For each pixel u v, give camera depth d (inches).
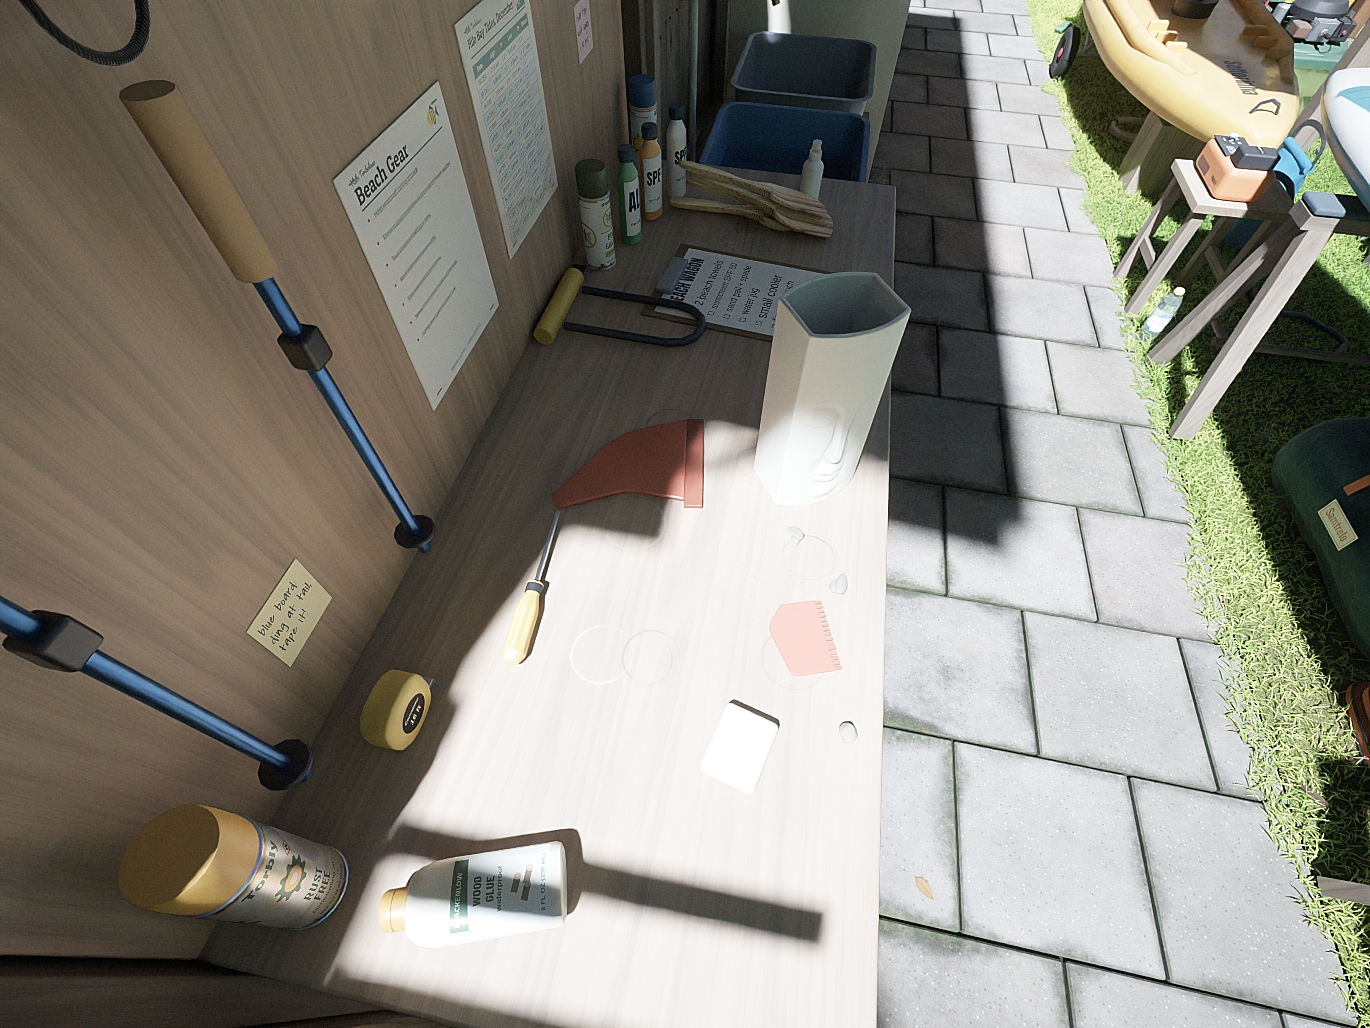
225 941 22.29
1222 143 85.09
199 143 14.59
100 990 17.28
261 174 19.11
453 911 21.39
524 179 36.13
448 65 27.42
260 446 20.79
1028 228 112.63
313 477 23.47
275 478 21.66
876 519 33.31
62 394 14.83
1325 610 69.11
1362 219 64.52
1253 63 104.17
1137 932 51.60
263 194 19.30
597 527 32.73
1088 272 105.10
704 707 27.35
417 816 24.68
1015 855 54.67
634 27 49.25
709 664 28.49
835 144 73.34
